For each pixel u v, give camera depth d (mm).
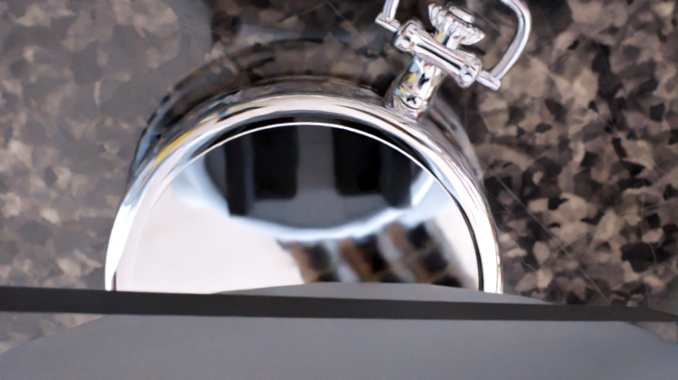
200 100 171
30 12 166
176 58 169
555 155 175
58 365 72
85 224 178
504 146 175
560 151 175
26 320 184
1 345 186
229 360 68
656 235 180
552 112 173
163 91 171
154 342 72
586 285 183
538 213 179
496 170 176
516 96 172
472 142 174
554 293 184
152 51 168
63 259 180
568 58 170
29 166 175
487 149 175
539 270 182
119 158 174
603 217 179
